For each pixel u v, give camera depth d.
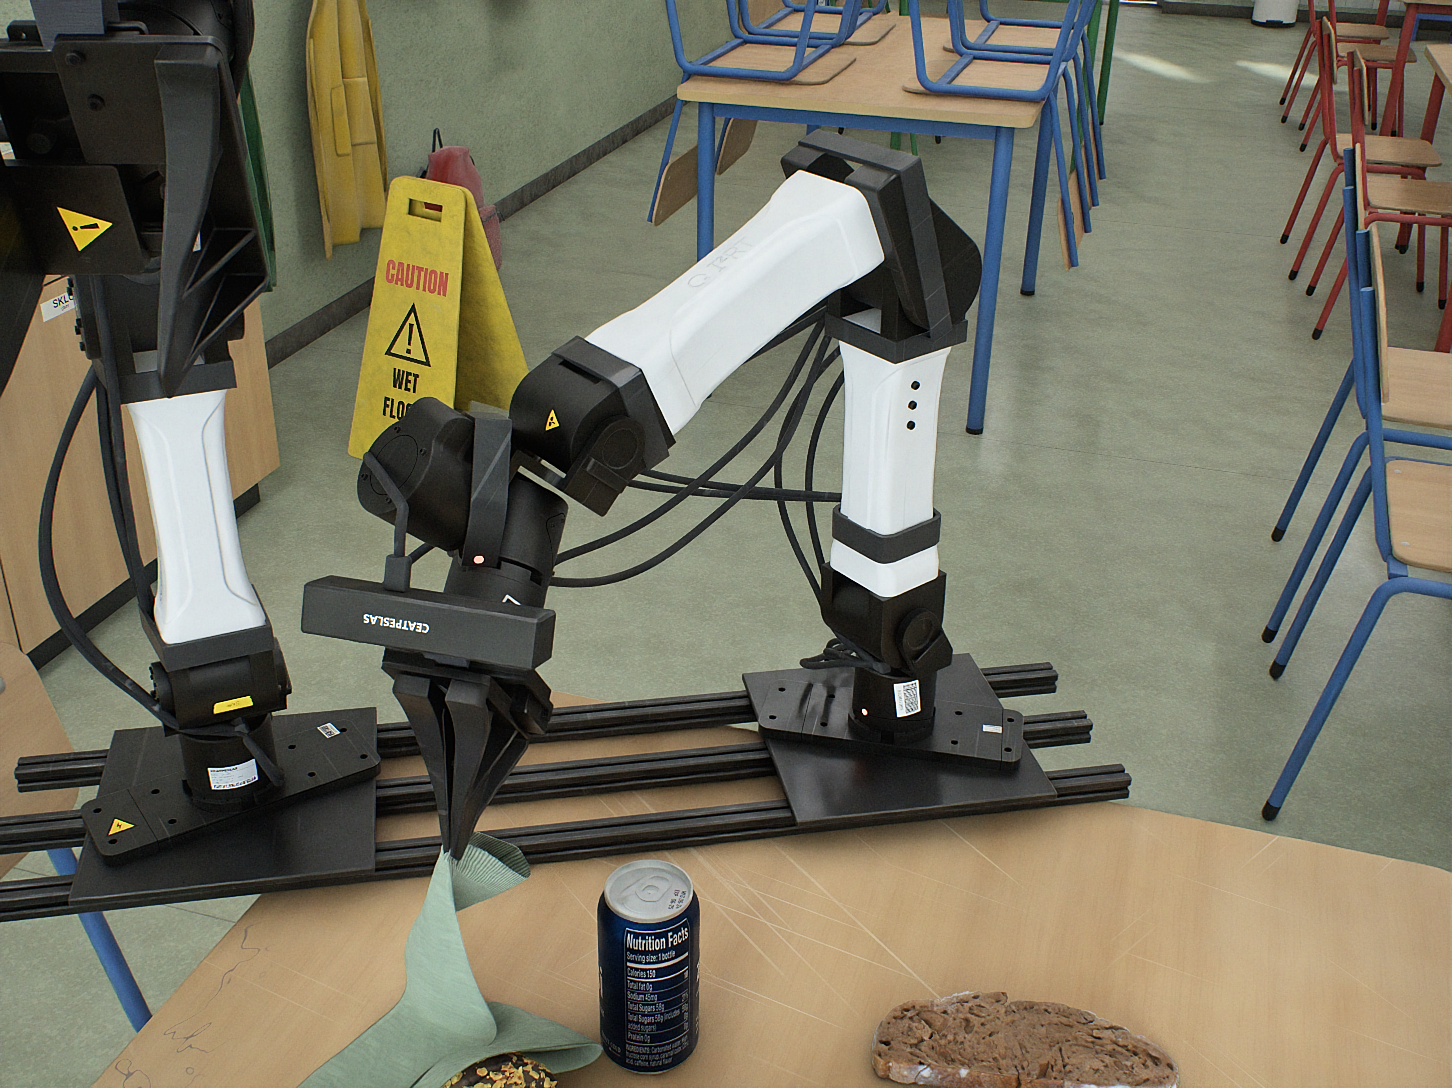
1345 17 9.040
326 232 3.985
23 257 0.592
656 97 6.443
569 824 1.085
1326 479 3.452
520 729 0.864
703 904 1.044
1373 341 2.054
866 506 1.052
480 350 3.529
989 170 5.866
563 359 0.883
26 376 2.457
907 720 1.145
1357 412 3.802
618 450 0.855
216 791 1.060
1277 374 4.022
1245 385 3.949
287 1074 0.906
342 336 4.152
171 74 0.546
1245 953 1.011
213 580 0.972
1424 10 5.787
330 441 3.542
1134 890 1.064
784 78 3.457
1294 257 4.941
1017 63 3.766
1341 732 2.569
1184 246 5.027
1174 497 3.357
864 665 1.137
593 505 0.857
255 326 3.057
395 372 3.362
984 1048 0.917
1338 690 2.216
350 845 1.052
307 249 4.029
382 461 0.821
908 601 1.083
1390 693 2.677
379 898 1.044
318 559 3.040
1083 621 2.878
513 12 4.998
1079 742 1.215
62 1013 1.961
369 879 1.055
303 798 1.092
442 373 3.295
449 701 0.795
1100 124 6.580
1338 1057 0.932
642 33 6.167
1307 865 1.091
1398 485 2.356
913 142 5.832
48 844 1.078
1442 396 2.682
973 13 9.200
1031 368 4.029
